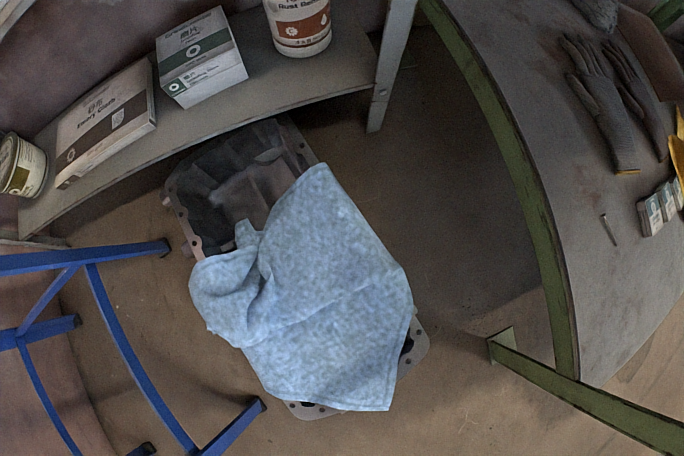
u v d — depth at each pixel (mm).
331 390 363
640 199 254
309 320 393
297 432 450
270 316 373
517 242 493
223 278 376
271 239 418
